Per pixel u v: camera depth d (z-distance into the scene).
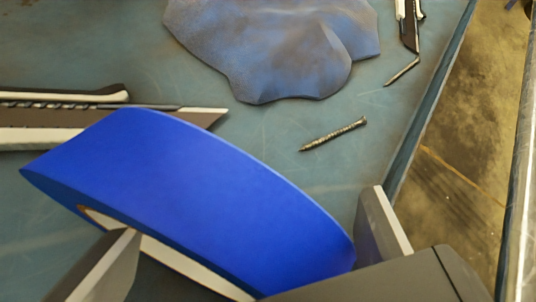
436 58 0.332
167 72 0.198
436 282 0.074
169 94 0.192
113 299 0.084
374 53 0.286
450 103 1.286
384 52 0.301
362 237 0.115
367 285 0.070
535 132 0.212
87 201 0.088
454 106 1.287
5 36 0.170
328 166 0.212
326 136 0.220
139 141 0.093
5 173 0.142
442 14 0.387
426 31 0.351
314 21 0.238
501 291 0.143
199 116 0.188
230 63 0.209
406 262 0.078
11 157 0.145
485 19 1.828
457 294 0.071
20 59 0.168
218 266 0.084
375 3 0.337
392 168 0.227
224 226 0.087
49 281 0.130
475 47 1.610
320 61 0.234
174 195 0.085
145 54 0.198
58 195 0.103
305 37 0.233
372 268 0.074
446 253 0.083
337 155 0.220
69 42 0.183
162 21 0.216
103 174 0.084
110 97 0.169
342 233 0.115
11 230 0.133
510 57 1.714
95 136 0.095
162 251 0.135
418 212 0.948
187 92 0.197
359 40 0.272
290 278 0.095
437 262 0.079
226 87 0.210
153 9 0.218
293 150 0.207
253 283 0.087
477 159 1.180
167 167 0.089
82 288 0.071
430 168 1.059
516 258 0.152
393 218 0.112
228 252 0.085
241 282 0.089
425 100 0.273
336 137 0.227
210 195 0.089
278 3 0.246
